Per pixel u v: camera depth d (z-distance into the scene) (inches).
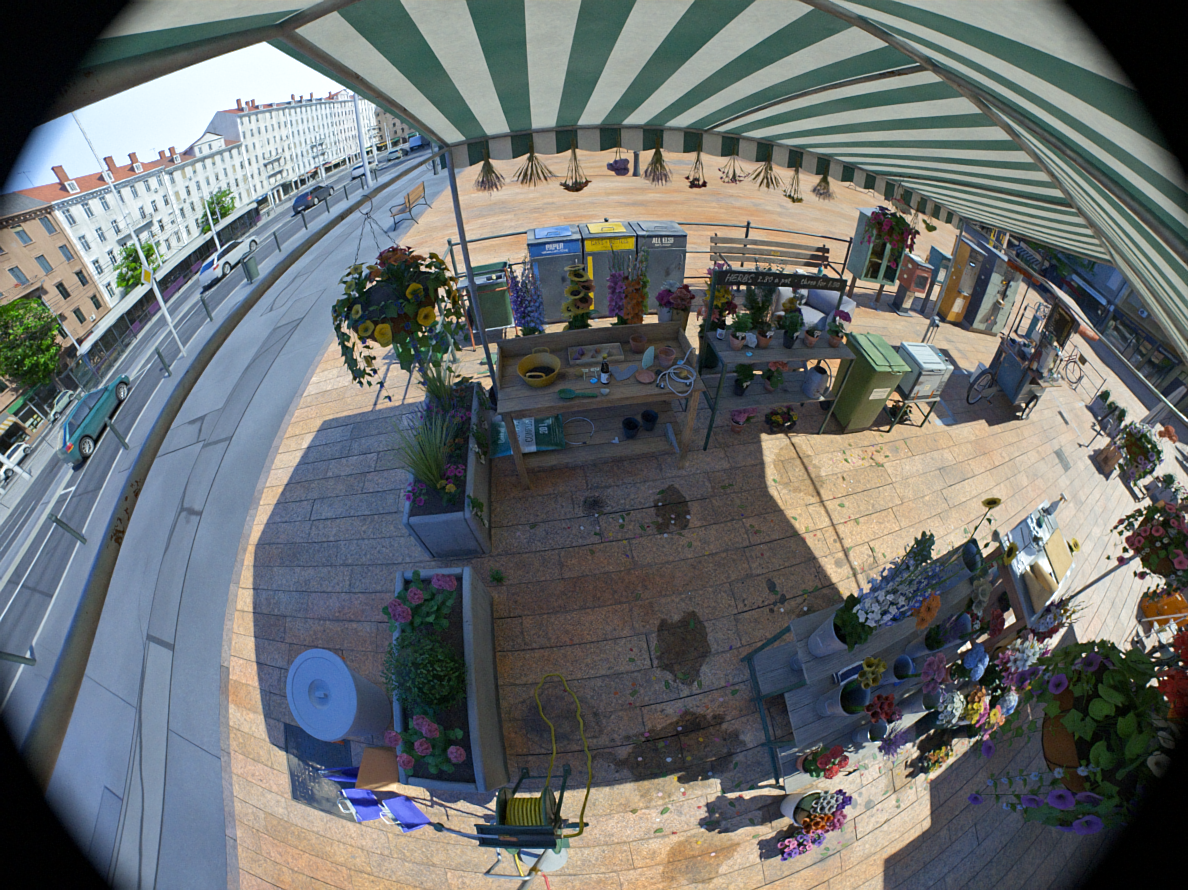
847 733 55.49
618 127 63.31
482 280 133.36
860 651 50.86
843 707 47.47
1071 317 80.34
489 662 75.68
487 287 139.65
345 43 12.54
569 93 40.96
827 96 30.23
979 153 22.31
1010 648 44.12
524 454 108.62
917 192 69.97
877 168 63.38
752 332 103.55
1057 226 25.92
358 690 57.71
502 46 22.66
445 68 25.16
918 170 48.44
